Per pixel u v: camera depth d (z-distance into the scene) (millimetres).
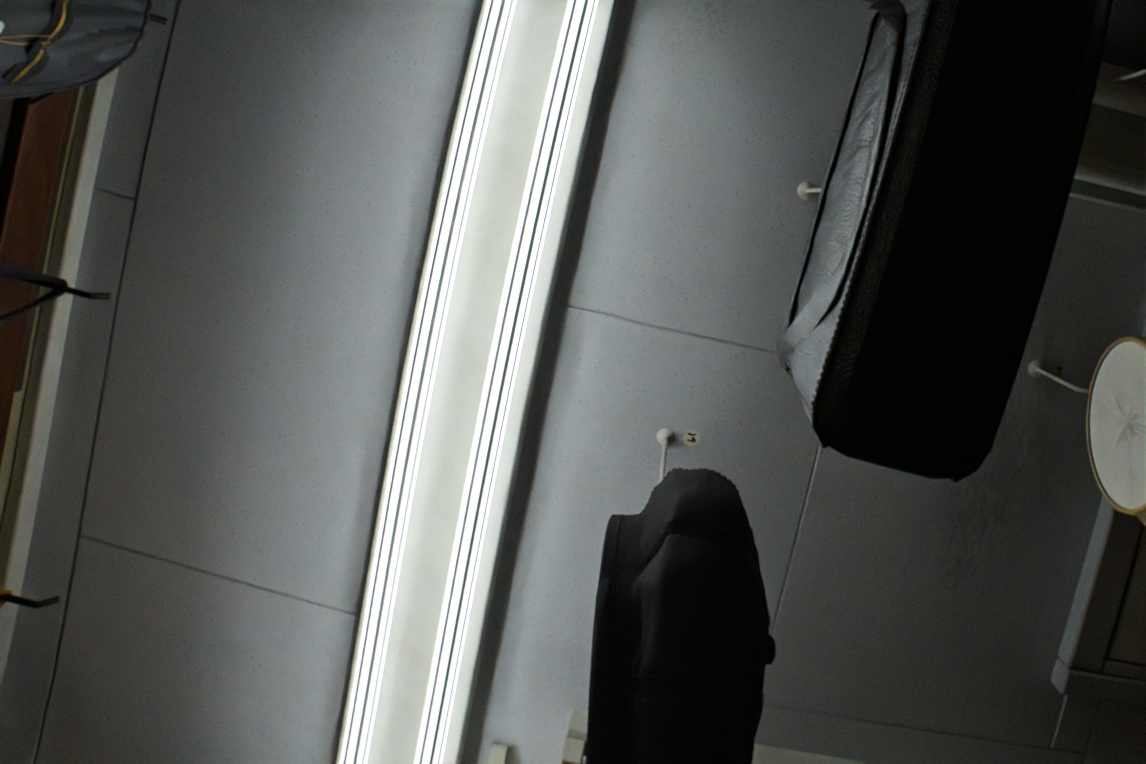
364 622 840
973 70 407
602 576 429
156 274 918
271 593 916
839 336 412
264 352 920
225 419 918
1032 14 409
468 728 919
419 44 927
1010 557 932
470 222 883
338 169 923
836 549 928
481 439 840
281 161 922
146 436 916
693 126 930
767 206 930
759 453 928
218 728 913
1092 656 899
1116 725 931
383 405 921
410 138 925
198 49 922
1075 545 933
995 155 405
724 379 928
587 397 926
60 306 895
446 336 882
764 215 930
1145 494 627
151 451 916
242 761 913
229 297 919
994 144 406
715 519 439
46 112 815
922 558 930
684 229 929
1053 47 409
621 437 926
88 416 915
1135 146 896
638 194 929
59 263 887
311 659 916
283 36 924
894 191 408
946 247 404
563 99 845
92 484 914
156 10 922
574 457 925
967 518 931
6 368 825
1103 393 757
